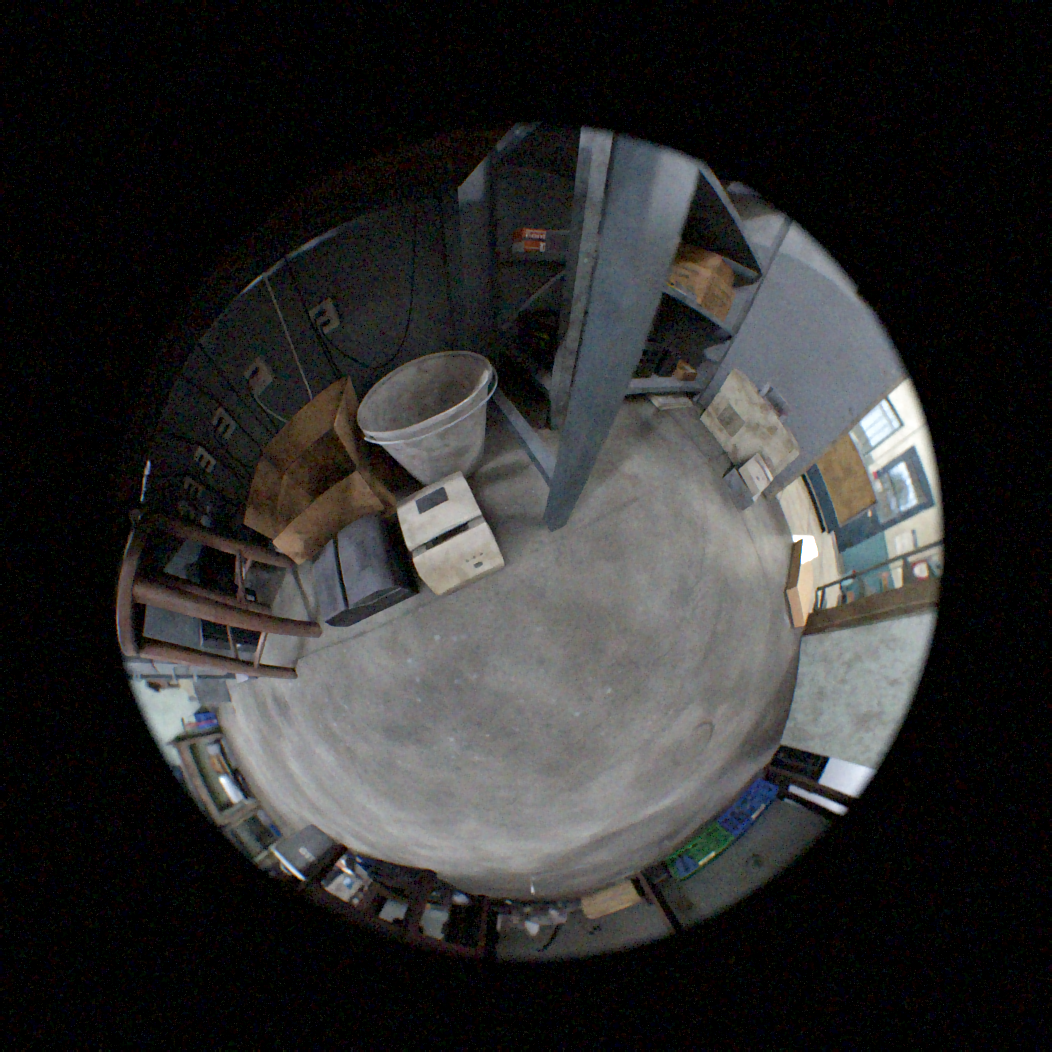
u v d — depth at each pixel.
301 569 0.473
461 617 0.465
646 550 0.520
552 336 0.642
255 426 0.227
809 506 0.691
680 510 0.560
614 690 0.418
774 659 0.386
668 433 0.658
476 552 0.389
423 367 0.406
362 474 0.365
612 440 0.623
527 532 0.526
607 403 0.191
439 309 0.374
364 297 0.186
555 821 0.254
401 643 0.439
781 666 0.364
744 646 0.427
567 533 0.528
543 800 0.300
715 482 0.605
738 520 0.564
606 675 0.431
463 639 0.451
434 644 0.444
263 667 0.212
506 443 0.604
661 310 0.496
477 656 0.441
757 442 0.459
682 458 0.624
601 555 0.514
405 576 0.433
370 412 0.364
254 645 0.287
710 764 0.271
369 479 0.394
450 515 0.385
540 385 0.541
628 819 0.221
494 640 0.453
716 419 0.617
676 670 0.426
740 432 0.525
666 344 0.489
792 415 0.257
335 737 0.306
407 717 0.379
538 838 0.209
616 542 0.524
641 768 0.326
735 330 0.247
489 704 0.407
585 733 0.383
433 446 0.378
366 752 0.312
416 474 0.480
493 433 0.616
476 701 0.408
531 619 0.469
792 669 0.335
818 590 0.443
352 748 0.305
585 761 0.353
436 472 0.470
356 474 0.349
